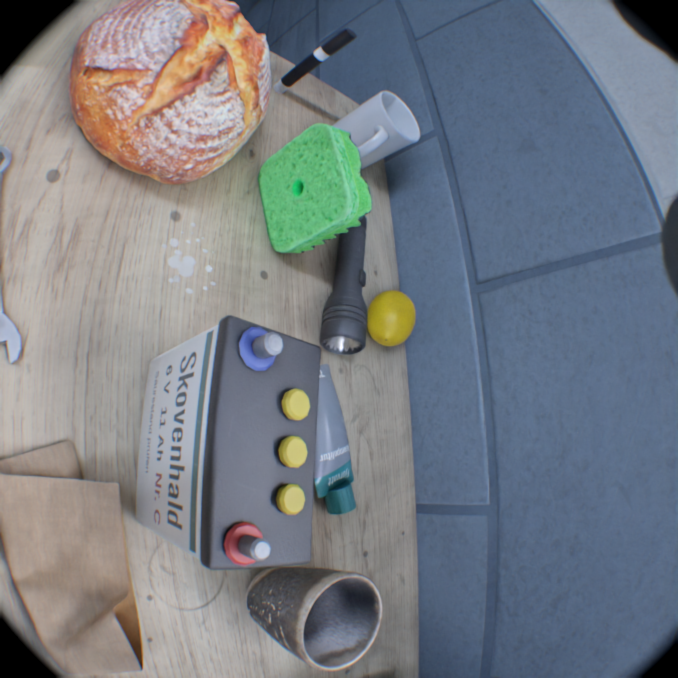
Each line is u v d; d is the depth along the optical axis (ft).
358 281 1.347
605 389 1.102
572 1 1.125
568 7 1.149
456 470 1.448
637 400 1.016
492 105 1.482
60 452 0.662
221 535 0.527
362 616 0.892
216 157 0.936
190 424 0.634
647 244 1.026
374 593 0.882
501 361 1.386
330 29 2.509
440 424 1.527
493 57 1.477
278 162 1.173
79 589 0.571
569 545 1.085
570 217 1.234
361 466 1.351
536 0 1.278
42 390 0.673
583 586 1.004
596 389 1.125
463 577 1.340
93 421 0.755
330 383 1.209
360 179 1.069
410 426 1.596
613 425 1.064
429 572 1.447
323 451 1.124
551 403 1.233
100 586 0.610
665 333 0.967
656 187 0.989
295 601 0.754
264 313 1.182
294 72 1.308
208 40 0.736
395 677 1.233
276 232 1.216
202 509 0.541
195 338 0.704
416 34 1.846
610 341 1.108
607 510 1.020
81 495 0.656
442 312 1.585
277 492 0.618
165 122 0.764
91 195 0.816
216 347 0.622
